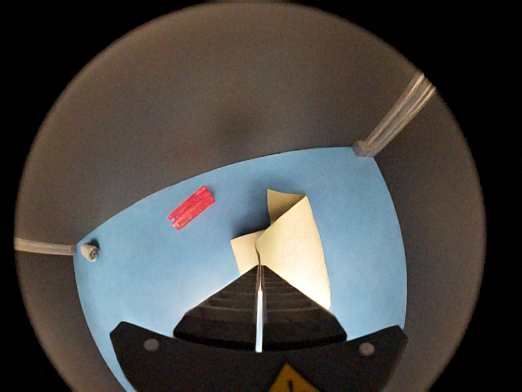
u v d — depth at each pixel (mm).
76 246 337
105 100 52
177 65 65
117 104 71
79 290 312
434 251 138
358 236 267
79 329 222
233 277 278
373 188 276
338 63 68
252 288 95
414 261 210
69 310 212
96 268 310
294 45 55
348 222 273
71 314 215
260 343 257
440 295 98
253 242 252
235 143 241
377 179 278
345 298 254
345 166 288
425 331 112
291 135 244
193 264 286
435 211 125
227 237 287
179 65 66
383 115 149
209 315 68
